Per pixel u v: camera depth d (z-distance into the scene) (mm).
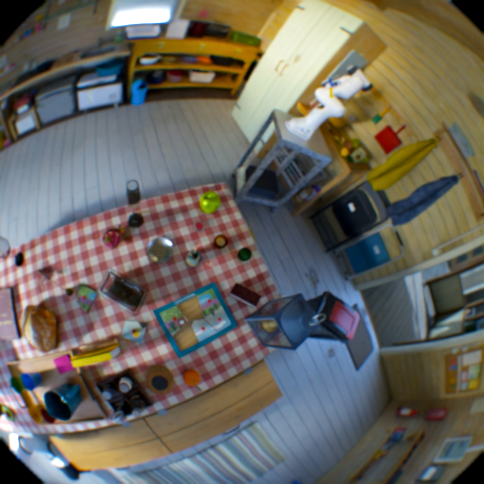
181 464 881
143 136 1829
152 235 827
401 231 1657
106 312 640
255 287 938
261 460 1119
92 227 718
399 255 1733
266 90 1803
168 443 690
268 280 978
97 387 486
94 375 518
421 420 1128
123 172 1616
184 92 2341
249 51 1950
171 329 719
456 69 499
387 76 1145
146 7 920
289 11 1419
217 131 2265
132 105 1911
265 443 1218
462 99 636
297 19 1066
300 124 1260
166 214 885
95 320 607
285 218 2182
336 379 1743
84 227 700
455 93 667
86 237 693
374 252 1919
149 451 614
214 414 878
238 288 856
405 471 513
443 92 770
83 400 439
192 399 873
